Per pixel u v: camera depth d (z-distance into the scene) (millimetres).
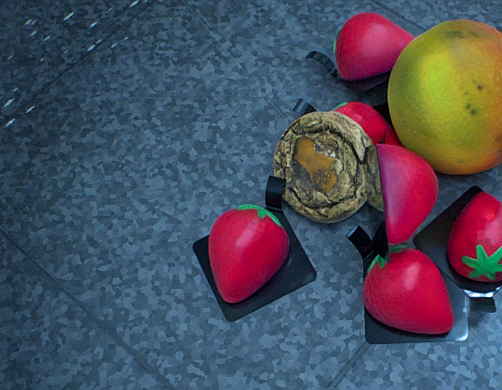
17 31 553
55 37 550
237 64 537
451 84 372
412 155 395
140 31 553
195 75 532
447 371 429
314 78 532
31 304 445
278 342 436
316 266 460
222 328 440
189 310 445
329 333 439
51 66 536
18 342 433
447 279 456
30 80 529
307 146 456
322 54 526
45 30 553
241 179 490
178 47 545
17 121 511
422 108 387
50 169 492
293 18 560
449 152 409
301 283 453
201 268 458
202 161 496
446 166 430
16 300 446
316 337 438
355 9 566
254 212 434
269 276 445
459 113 382
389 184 379
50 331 437
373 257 462
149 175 490
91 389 420
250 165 495
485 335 440
